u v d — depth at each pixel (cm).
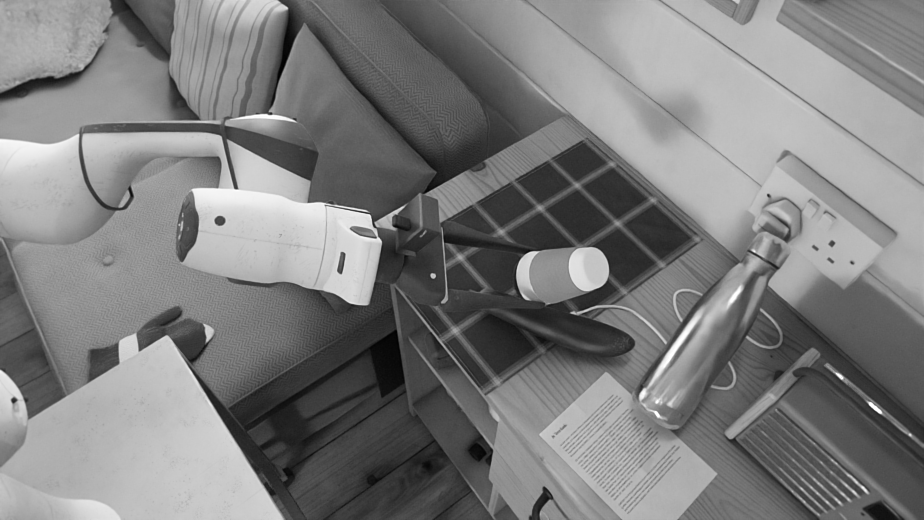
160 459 81.5
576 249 70.1
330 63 119.5
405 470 156.6
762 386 84.1
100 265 136.5
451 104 106.2
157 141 68.8
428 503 152.5
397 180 110.9
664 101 90.5
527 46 110.6
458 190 101.4
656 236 96.8
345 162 114.3
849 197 73.8
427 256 69.1
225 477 80.4
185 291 133.0
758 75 75.7
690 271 93.7
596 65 98.5
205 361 124.9
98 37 169.2
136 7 170.1
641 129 97.5
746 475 77.8
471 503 152.6
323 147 116.5
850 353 85.7
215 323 129.2
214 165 149.9
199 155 71.7
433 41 137.5
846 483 66.7
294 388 128.8
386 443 160.2
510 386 83.8
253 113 141.6
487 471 148.0
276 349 126.0
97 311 129.5
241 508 78.5
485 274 92.9
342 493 153.5
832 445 65.9
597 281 68.8
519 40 111.7
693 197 95.7
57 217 67.9
